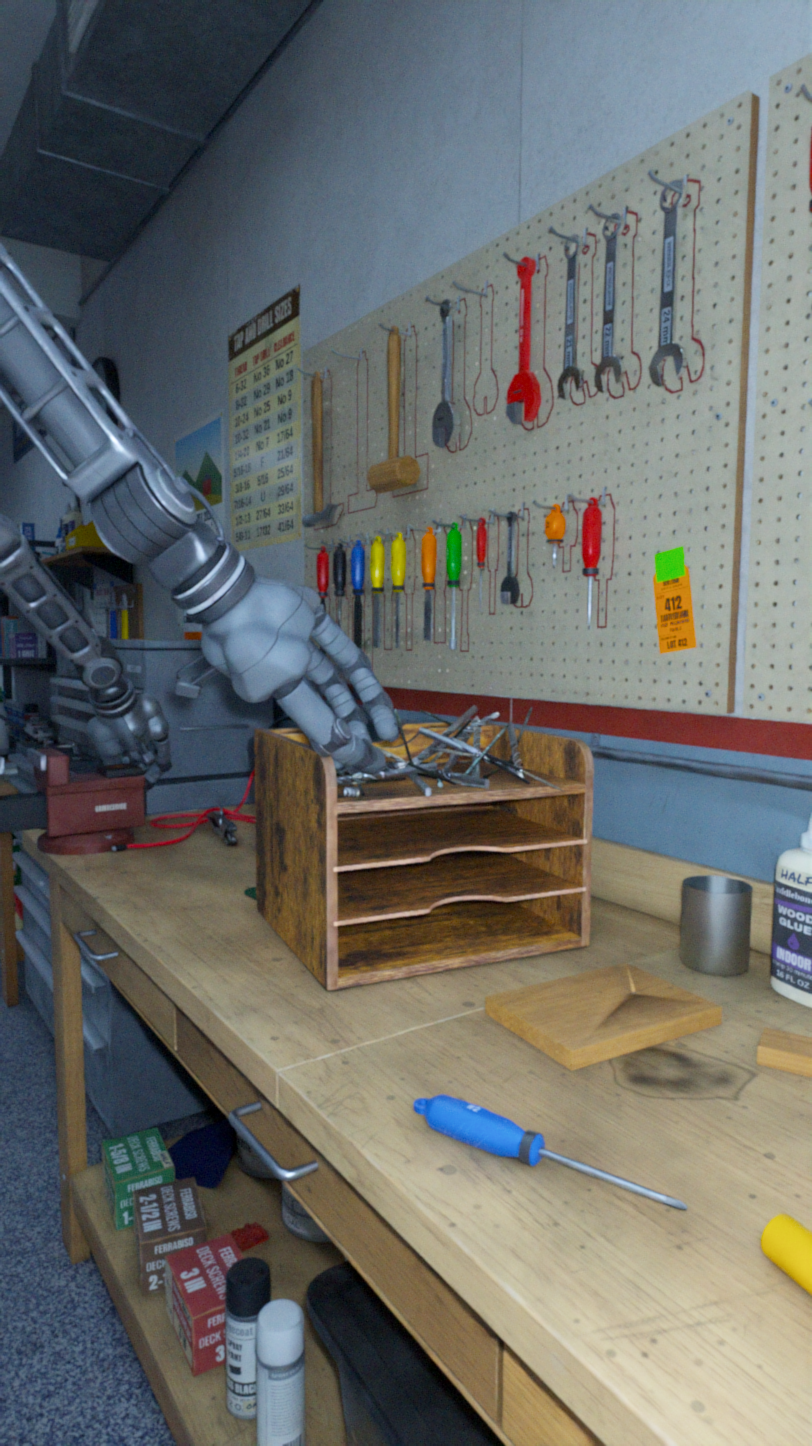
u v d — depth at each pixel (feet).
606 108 4.114
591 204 3.813
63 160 7.915
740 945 3.320
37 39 7.571
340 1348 3.046
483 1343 2.021
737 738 3.696
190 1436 3.893
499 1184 2.045
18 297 2.478
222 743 6.995
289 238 6.815
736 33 3.534
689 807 3.921
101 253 9.866
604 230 3.932
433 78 5.199
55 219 9.070
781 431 3.375
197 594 2.745
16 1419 4.676
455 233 5.101
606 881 4.265
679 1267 1.777
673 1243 1.848
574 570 4.329
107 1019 6.535
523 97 4.573
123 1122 6.583
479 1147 2.174
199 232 8.321
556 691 4.478
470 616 5.037
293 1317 3.723
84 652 4.935
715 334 3.593
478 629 4.982
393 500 5.641
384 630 5.808
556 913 3.767
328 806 3.079
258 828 3.992
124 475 2.622
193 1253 4.591
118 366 10.669
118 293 10.520
